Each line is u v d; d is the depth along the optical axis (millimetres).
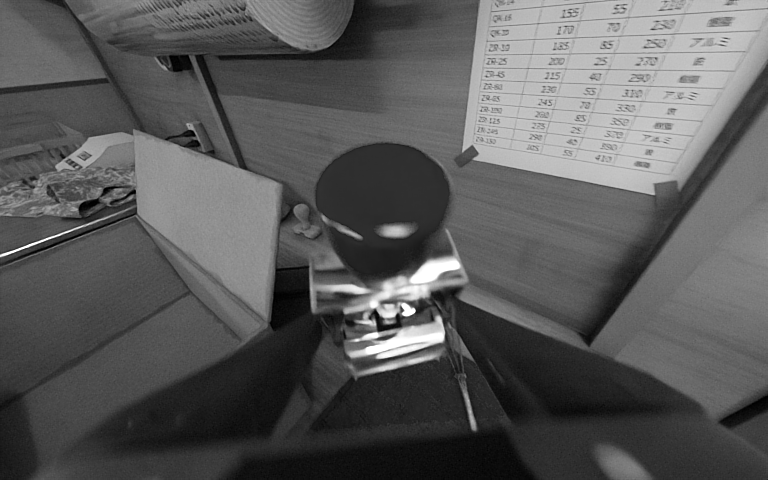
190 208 273
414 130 369
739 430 312
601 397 59
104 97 1110
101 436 57
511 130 294
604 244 297
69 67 1015
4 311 300
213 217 248
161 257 409
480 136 318
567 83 245
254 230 212
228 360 89
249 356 91
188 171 266
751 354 278
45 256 312
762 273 242
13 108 946
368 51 351
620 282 307
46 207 464
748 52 181
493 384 87
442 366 341
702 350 304
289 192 680
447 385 322
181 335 393
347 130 446
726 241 246
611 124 241
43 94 987
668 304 301
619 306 304
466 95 305
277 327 398
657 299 276
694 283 277
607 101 235
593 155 261
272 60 470
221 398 67
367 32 338
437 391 317
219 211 240
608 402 58
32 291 312
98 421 306
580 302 350
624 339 320
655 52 205
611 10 207
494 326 104
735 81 190
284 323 404
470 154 337
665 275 261
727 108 198
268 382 77
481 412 297
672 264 253
